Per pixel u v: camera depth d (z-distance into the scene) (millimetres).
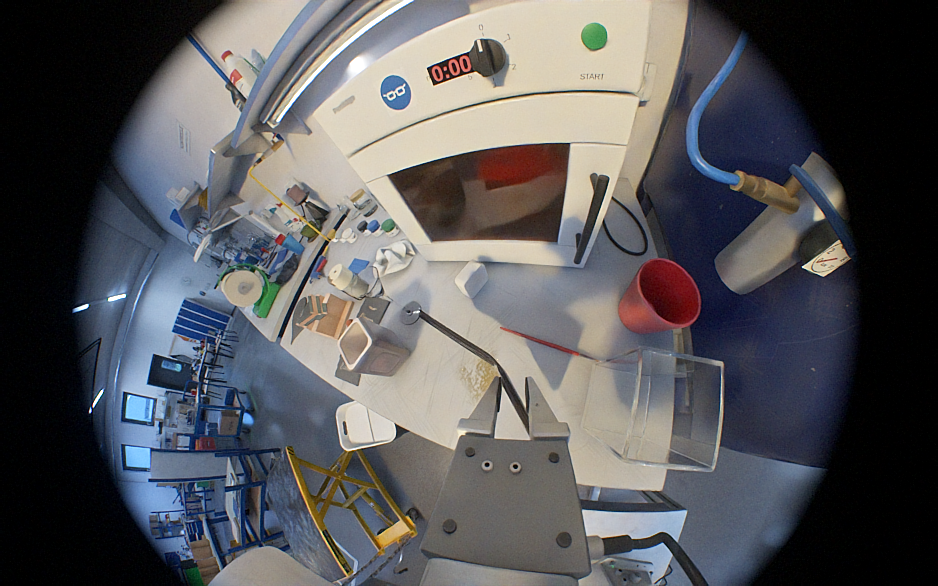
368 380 367
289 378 1709
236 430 1450
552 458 76
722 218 127
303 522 434
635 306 205
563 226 240
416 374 341
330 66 220
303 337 510
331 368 416
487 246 334
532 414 120
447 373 324
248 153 361
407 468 1001
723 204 120
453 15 140
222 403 2383
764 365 69
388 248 481
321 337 475
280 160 506
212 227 745
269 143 413
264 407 1705
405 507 885
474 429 109
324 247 745
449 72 96
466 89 110
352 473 1070
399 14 133
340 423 724
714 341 147
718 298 146
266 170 549
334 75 246
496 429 263
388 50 208
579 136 125
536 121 125
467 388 303
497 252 344
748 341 94
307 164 542
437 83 106
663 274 205
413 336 376
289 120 326
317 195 725
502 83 100
